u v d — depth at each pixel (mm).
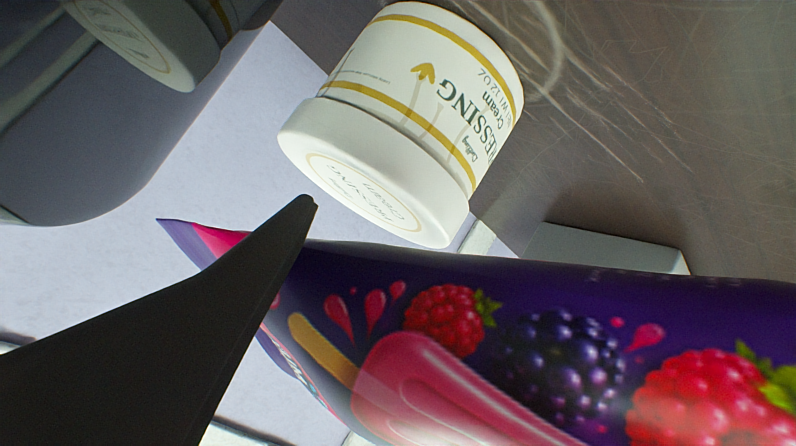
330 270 67
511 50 179
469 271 58
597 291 51
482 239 391
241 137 274
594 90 174
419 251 67
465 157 177
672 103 156
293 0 235
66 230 228
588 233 285
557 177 249
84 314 238
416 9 179
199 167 263
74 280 233
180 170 258
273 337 78
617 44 148
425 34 173
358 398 63
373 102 166
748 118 141
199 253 90
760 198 171
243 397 296
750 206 179
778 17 111
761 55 120
